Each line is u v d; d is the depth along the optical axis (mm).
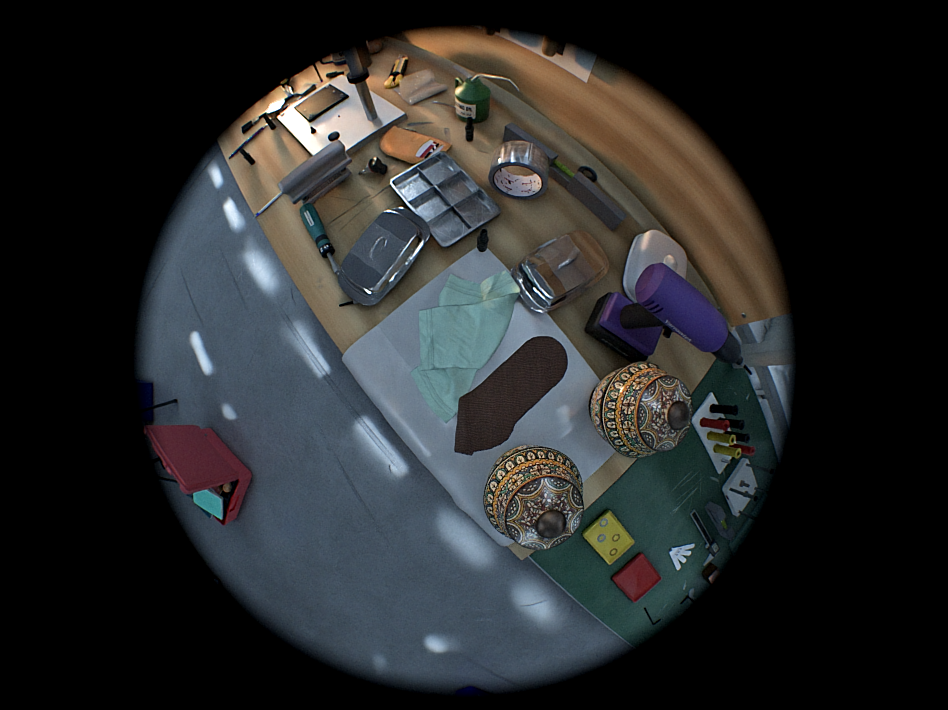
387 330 477
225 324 1347
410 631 1217
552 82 384
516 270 465
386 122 492
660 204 426
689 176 326
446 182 491
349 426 1307
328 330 479
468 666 1191
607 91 319
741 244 317
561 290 435
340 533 1266
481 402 463
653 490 503
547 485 307
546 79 386
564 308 480
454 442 460
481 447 457
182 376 1327
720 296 432
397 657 1197
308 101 496
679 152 308
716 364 521
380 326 478
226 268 1373
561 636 1206
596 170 502
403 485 1286
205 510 1096
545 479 310
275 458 1294
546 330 476
